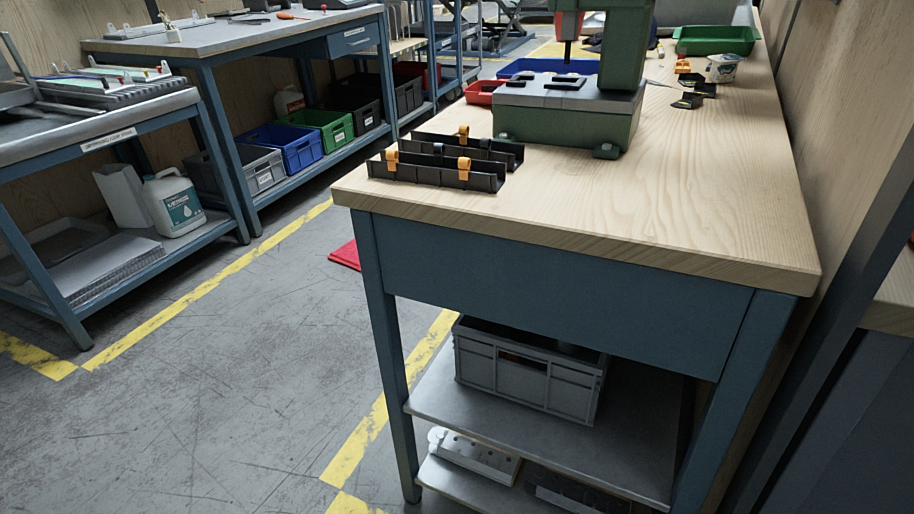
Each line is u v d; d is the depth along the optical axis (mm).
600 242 597
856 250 493
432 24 3585
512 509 1089
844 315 497
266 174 2482
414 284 797
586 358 1078
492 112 863
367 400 1533
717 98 1015
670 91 1077
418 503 1245
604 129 790
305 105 3317
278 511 1249
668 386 1017
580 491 1068
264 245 2375
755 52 1336
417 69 4239
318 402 1538
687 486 761
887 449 645
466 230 682
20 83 1976
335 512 1237
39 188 2203
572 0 743
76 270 1875
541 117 825
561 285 666
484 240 683
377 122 3283
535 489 1121
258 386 1608
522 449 910
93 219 2352
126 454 1419
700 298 585
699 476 737
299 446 1406
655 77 1183
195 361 1724
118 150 2420
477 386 1021
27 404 1602
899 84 493
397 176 751
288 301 1987
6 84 1890
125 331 1884
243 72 3047
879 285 469
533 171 758
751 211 617
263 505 1264
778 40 1358
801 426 657
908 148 437
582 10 749
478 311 765
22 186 2146
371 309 877
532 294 697
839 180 596
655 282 600
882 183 471
